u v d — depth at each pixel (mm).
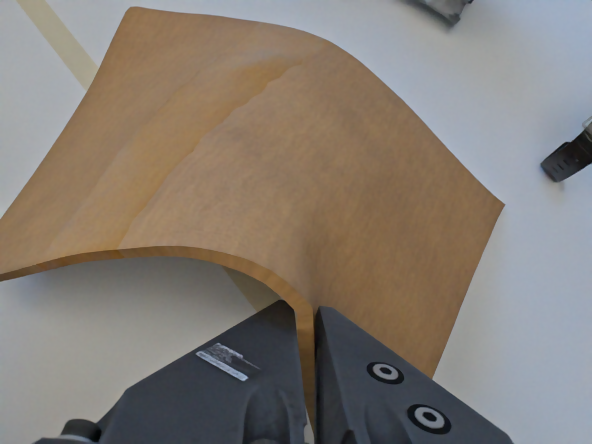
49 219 182
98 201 159
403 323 188
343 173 182
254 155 154
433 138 281
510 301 271
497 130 307
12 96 285
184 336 250
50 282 253
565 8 345
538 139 307
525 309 270
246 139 163
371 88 262
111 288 254
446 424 83
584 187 299
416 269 208
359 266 167
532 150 304
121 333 248
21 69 292
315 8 326
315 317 128
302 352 115
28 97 286
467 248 253
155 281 258
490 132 306
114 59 292
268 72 216
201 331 251
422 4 335
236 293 259
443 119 306
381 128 238
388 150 230
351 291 159
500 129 307
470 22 333
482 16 336
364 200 186
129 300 253
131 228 129
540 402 255
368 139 220
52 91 289
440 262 229
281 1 325
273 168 151
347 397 85
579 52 333
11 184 268
